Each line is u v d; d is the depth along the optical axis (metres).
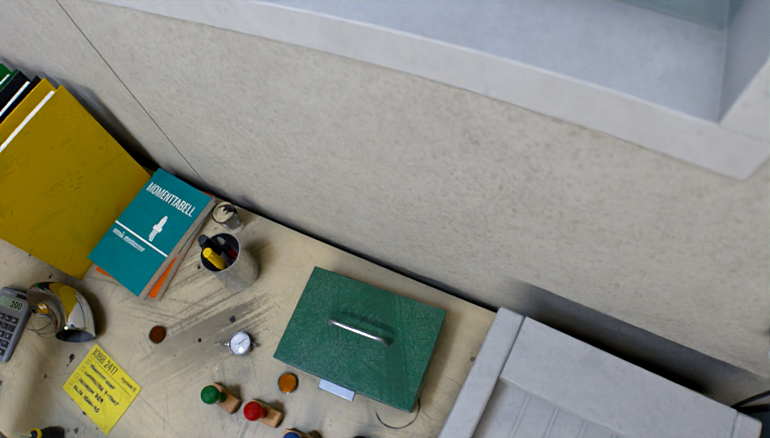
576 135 0.358
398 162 0.524
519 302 0.742
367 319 0.738
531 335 0.560
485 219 0.550
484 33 0.333
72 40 0.620
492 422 0.558
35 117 0.682
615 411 0.509
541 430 0.547
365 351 0.715
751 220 0.341
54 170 0.749
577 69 0.310
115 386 0.781
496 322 0.571
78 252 0.859
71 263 0.852
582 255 0.519
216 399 0.700
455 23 0.341
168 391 0.772
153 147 0.903
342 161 0.584
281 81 0.481
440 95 0.392
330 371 0.705
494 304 0.805
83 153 0.792
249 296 0.841
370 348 0.716
